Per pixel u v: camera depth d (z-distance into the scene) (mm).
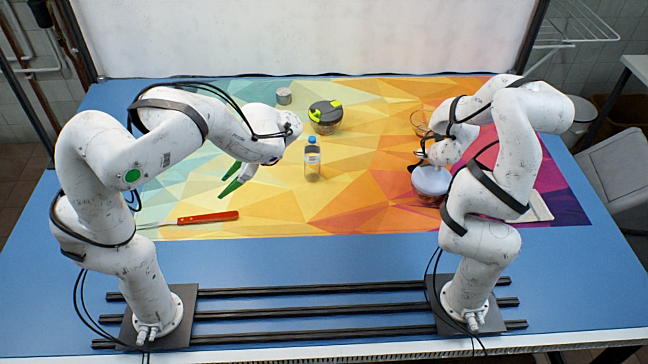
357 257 1307
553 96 921
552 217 1422
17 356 1078
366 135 1694
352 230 1375
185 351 1102
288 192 1480
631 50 2732
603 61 2773
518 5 1798
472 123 1148
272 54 1894
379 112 1796
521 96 902
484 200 924
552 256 1322
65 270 1252
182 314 1133
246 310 1159
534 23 1821
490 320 1146
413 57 1943
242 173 1130
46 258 1279
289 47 1883
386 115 1784
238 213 1389
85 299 1191
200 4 1723
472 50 1942
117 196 805
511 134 883
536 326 1165
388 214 1423
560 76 2828
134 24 1760
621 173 1631
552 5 2471
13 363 1068
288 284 1239
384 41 1891
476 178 929
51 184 1483
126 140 712
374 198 1470
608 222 1419
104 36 1793
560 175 1565
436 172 1417
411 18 1816
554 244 1354
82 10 1718
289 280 1248
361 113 1789
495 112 917
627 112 3037
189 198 1452
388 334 1127
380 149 1640
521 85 991
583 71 2816
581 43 2668
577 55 2725
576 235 1379
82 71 2498
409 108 1820
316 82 1937
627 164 1632
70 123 745
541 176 1559
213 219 1373
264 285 1235
